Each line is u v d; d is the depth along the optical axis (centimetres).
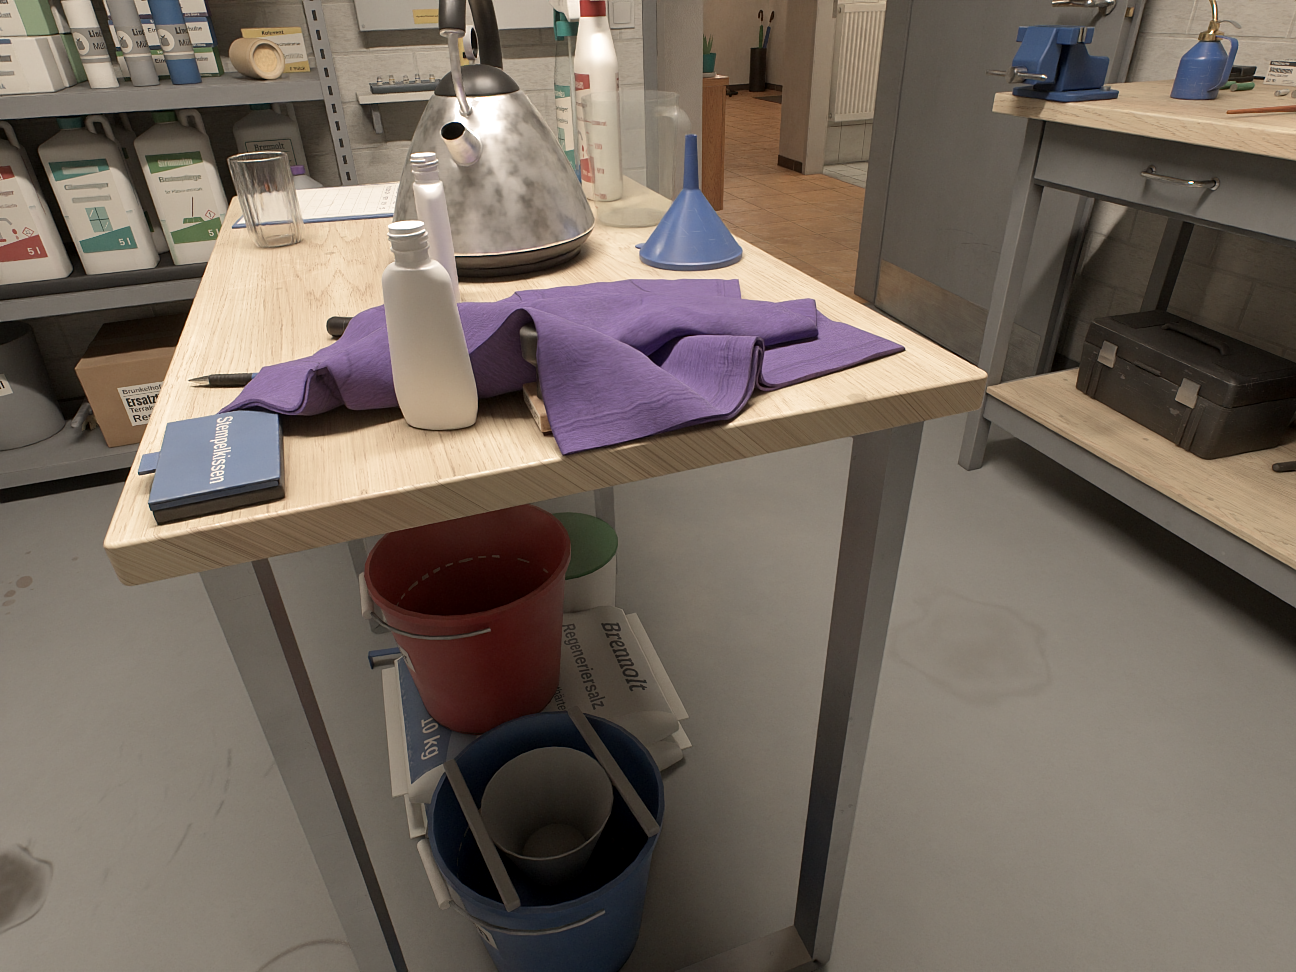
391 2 218.3
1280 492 156.2
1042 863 118.3
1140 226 218.7
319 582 180.0
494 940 96.5
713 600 171.2
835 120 558.5
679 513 200.0
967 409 61.8
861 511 70.4
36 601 176.9
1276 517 149.0
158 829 127.1
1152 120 139.9
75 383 243.0
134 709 148.9
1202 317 207.7
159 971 108.5
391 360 53.7
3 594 179.3
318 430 55.8
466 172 80.1
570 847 105.4
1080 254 238.8
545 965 97.0
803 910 104.0
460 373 53.3
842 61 539.9
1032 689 147.4
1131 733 138.2
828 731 85.9
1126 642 157.2
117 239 199.2
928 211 279.8
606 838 118.4
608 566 151.3
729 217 457.7
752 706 145.6
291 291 82.8
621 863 118.0
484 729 118.8
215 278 87.4
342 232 103.3
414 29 228.2
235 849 123.8
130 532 45.6
